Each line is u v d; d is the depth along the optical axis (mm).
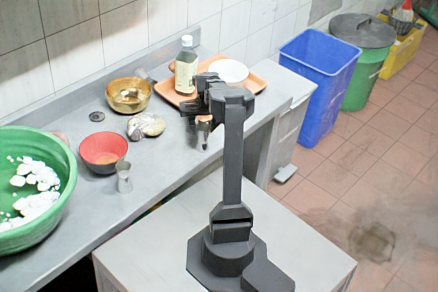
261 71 2364
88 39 1648
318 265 1317
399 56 3202
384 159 2724
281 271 1232
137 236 1341
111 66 1789
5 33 1410
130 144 1618
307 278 1286
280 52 2484
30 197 1331
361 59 2722
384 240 2327
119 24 1719
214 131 1693
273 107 1809
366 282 2159
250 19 2320
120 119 1701
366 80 2835
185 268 1281
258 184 2160
